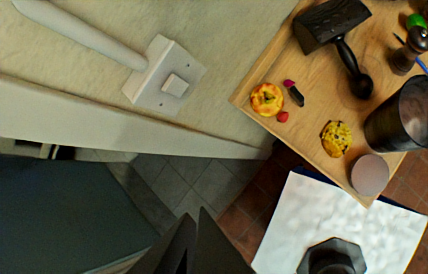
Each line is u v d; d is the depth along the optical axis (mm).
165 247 73
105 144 266
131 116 276
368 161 343
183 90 281
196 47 308
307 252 510
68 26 139
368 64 395
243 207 1392
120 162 1782
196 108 413
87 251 815
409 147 220
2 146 1515
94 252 838
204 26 291
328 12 315
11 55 127
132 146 312
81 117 213
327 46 441
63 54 170
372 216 458
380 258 419
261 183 1366
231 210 1420
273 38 455
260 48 451
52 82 176
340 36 354
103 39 174
